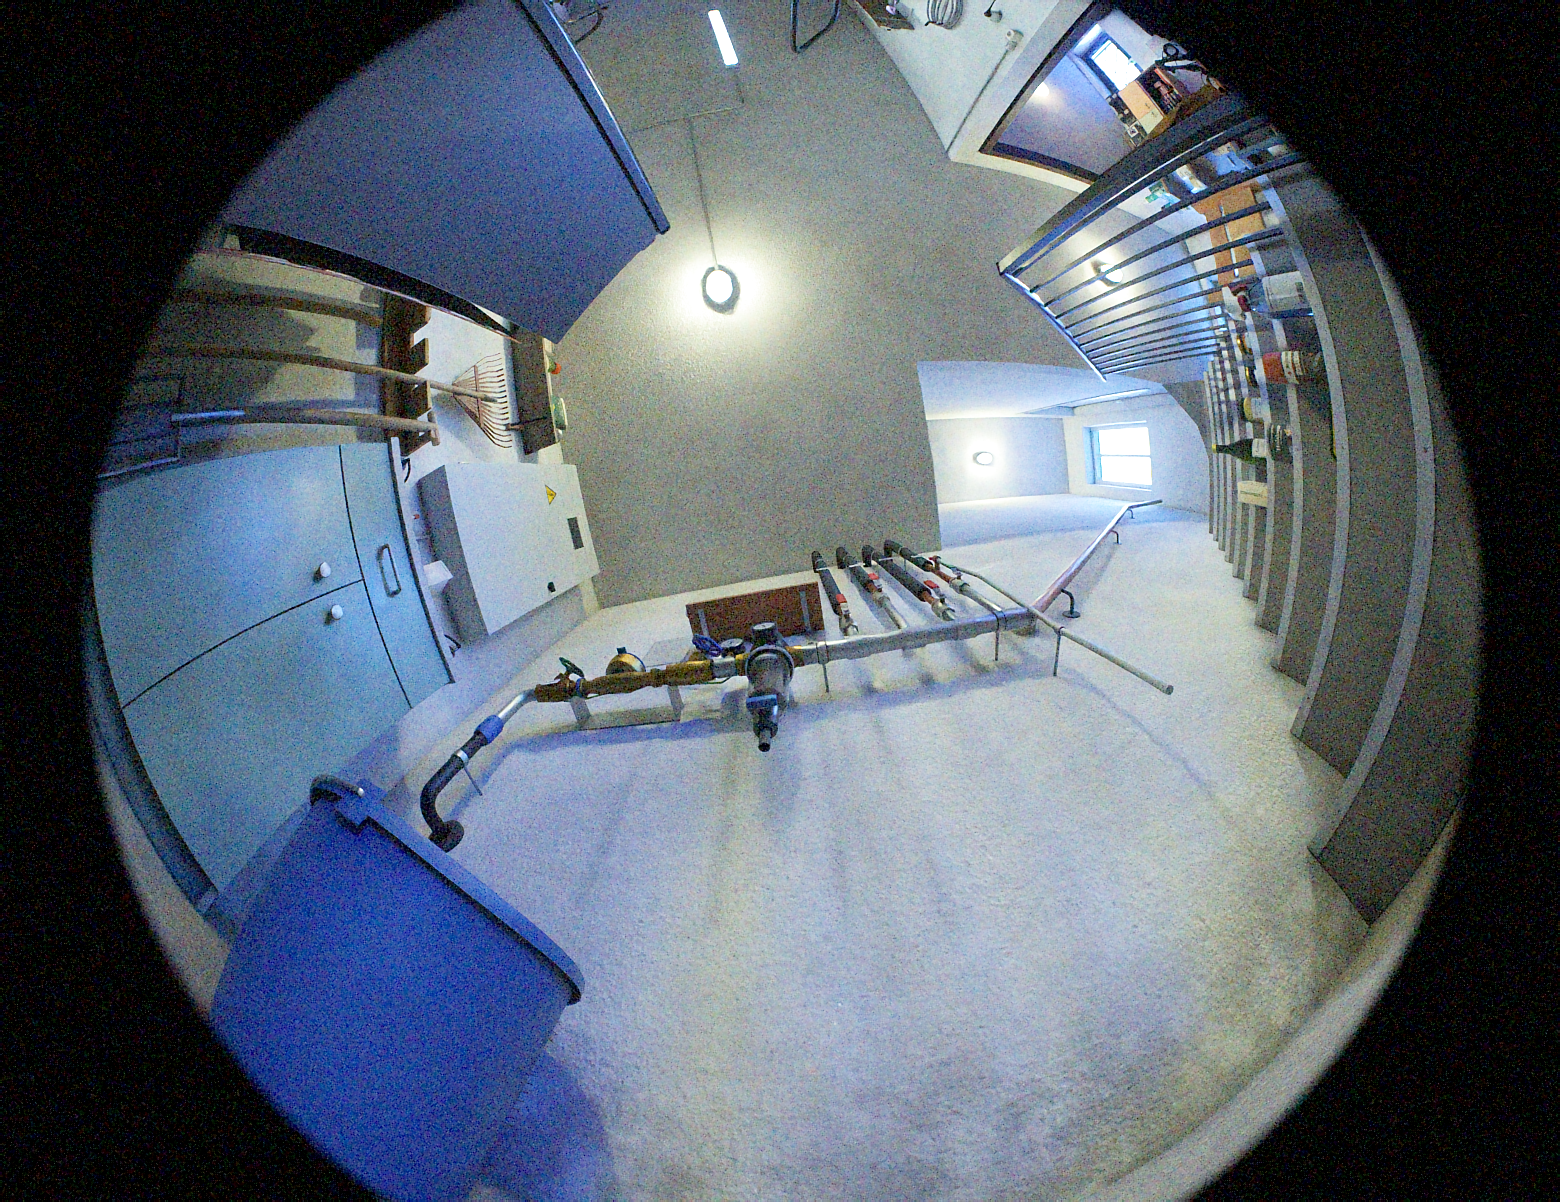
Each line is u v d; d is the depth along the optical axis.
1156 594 0.971
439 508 0.912
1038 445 4.055
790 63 0.784
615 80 0.752
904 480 1.887
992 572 1.493
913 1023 0.237
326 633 0.402
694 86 0.882
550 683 0.853
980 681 0.782
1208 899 0.204
